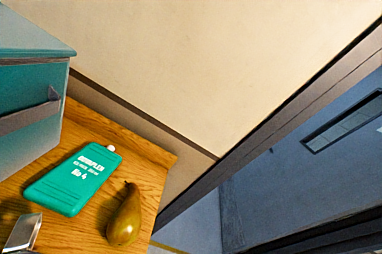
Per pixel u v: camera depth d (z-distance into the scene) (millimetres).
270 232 1029
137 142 390
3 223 191
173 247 1071
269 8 244
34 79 172
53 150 291
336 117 1104
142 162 406
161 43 285
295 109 328
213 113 362
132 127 406
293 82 307
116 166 326
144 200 329
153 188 366
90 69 324
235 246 1205
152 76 322
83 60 315
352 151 891
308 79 301
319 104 317
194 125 386
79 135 350
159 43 285
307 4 237
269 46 274
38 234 201
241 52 283
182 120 381
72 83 346
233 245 1227
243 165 440
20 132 196
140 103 362
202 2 246
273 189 1212
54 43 187
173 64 305
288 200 1052
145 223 295
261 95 327
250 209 1295
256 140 384
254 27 260
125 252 243
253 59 288
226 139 404
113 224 223
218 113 361
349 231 737
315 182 968
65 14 271
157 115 378
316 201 900
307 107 323
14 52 138
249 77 308
